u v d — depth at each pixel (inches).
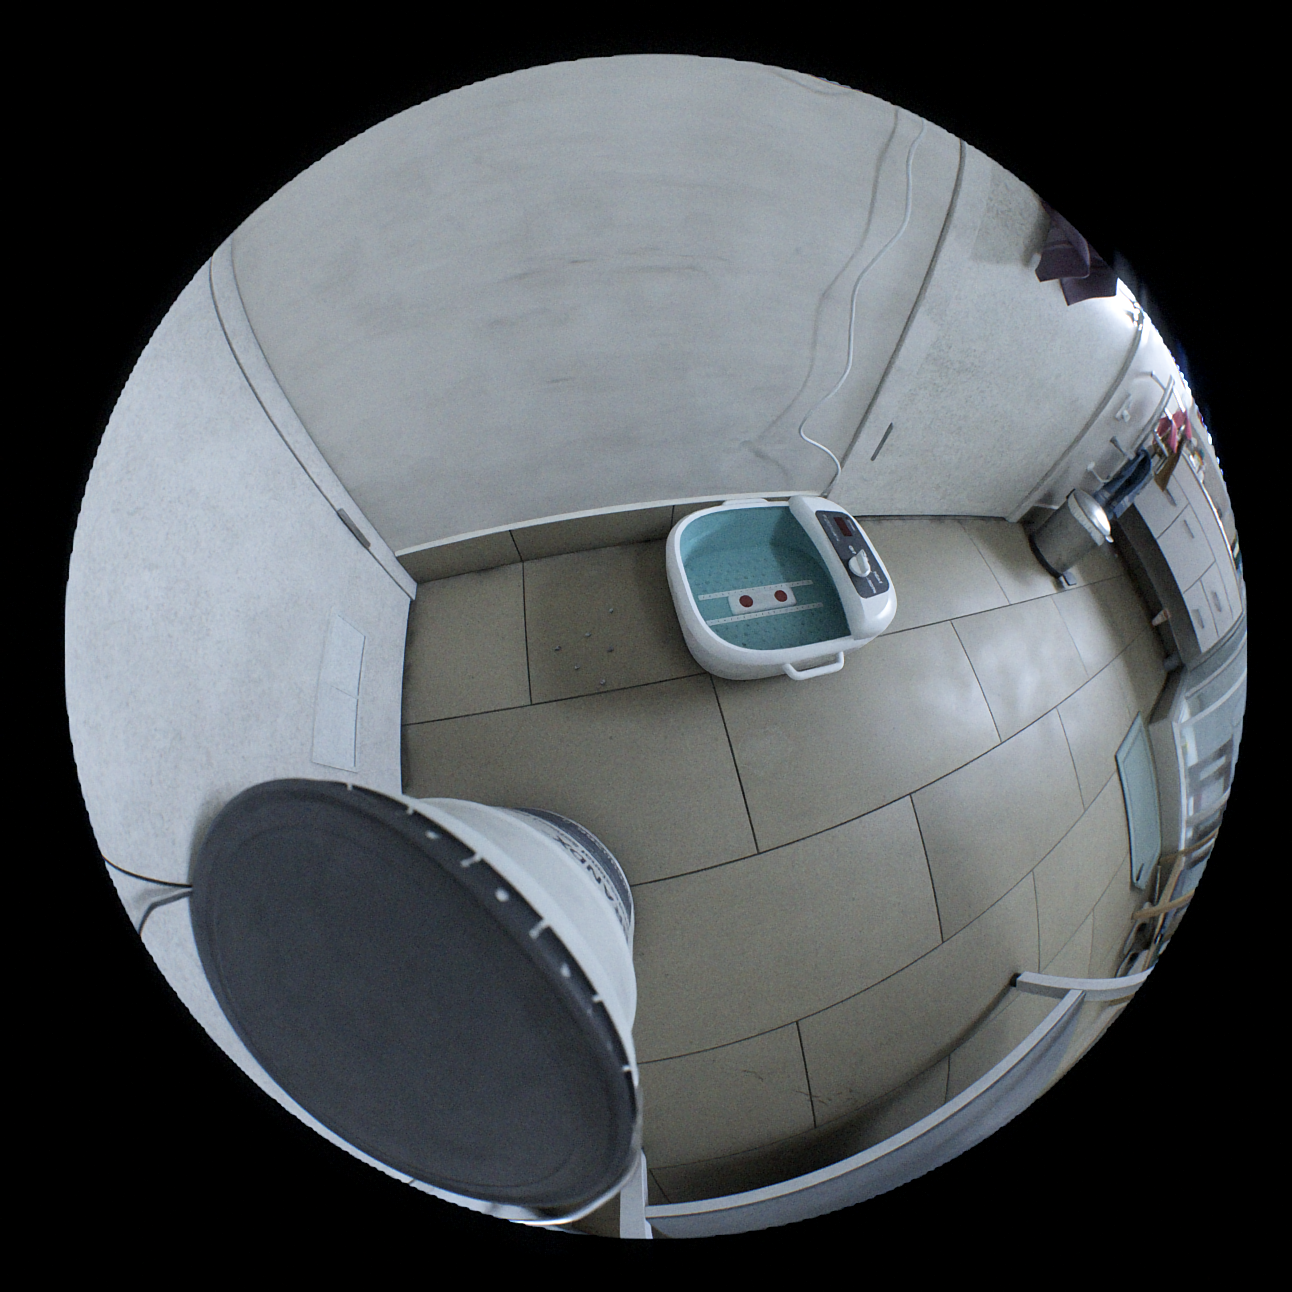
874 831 19.79
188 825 4.68
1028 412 18.99
